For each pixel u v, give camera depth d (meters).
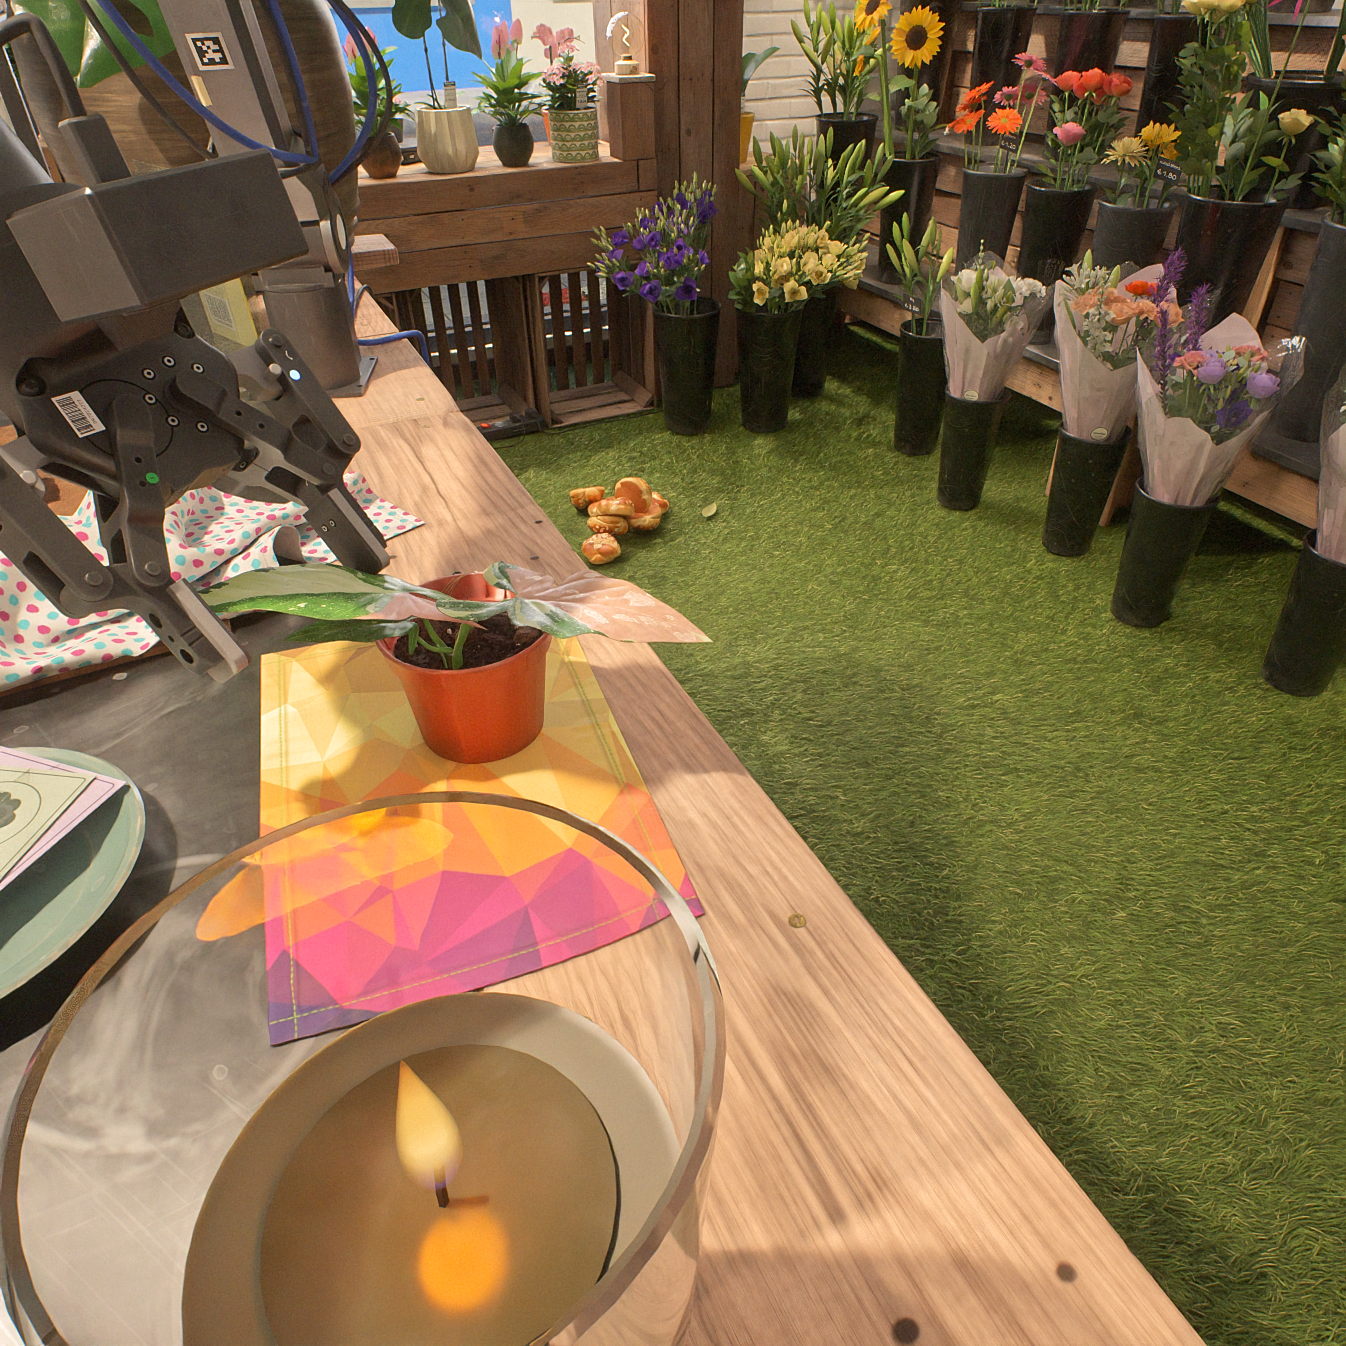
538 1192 0.170
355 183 1.102
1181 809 1.658
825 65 3.370
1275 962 1.414
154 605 0.332
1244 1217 1.120
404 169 2.625
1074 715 1.873
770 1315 0.257
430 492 0.662
